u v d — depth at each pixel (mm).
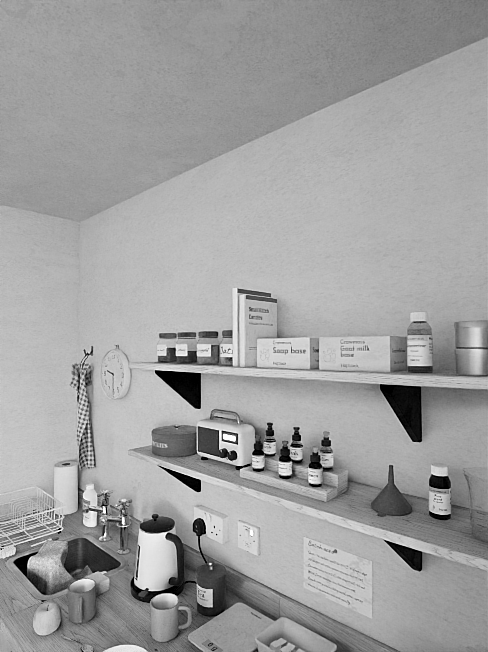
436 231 932
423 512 844
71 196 1824
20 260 1972
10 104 1112
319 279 1147
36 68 967
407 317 973
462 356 724
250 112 1173
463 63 896
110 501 1893
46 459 2029
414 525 782
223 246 1419
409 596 942
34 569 1478
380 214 1027
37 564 1479
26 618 1165
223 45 903
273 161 1276
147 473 1691
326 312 1128
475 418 863
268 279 1275
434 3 777
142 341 1745
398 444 977
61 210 2010
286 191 1237
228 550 1356
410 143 978
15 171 1549
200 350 1234
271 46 906
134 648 1032
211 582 1192
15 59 932
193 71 991
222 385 1401
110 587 1336
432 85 944
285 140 1245
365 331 1046
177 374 1399
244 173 1361
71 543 1668
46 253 2067
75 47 900
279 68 981
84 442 2022
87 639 1085
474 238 876
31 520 1809
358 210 1070
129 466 1788
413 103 975
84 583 1226
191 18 823
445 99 923
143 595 1229
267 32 864
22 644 1056
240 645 1045
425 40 879
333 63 962
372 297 1036
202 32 863
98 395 1998
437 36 866
